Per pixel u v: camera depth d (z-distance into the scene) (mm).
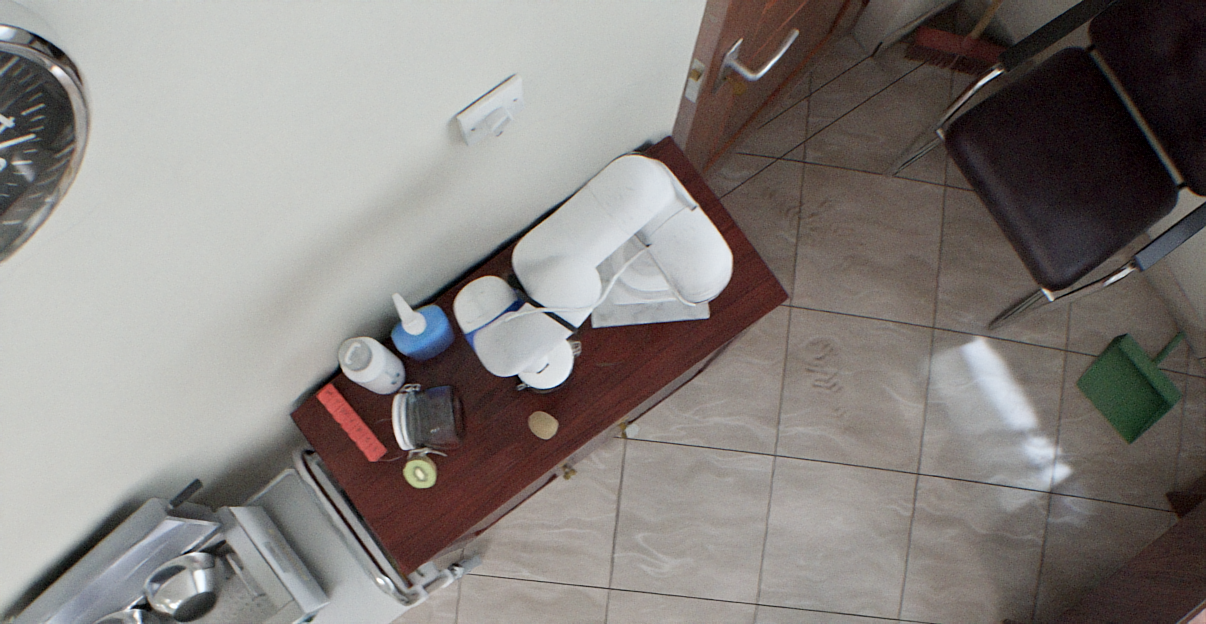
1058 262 1987
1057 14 2067
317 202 984
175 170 741
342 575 1866
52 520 1292
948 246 2443
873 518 2545
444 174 1142
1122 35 1776
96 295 837
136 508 1534
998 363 2482
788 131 2412
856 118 2403
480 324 1100
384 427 1611
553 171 1399
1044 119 1943
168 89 635
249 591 1773
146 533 1419
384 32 755
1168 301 2420
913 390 2498
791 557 2563
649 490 2547
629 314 1567
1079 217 1969
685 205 1090
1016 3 2168
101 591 1618
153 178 729
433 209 1230
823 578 2568
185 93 653
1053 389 2487
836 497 2539
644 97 1334
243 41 641
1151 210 1965
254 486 1966
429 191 1163
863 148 2413
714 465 2535
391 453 1616
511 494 1622
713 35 1294
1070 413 2495
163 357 1076
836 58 2381
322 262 1148
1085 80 1927
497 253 1619
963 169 2012
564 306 1058
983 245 2440
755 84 1869
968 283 2455
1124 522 2531
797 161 2424
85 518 1391
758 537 2558
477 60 911
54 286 769
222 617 1755
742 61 1549
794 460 2529
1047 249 1985
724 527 2556
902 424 2510
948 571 2559
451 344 1591
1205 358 2423
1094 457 2509
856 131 2408
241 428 1551
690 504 2550
